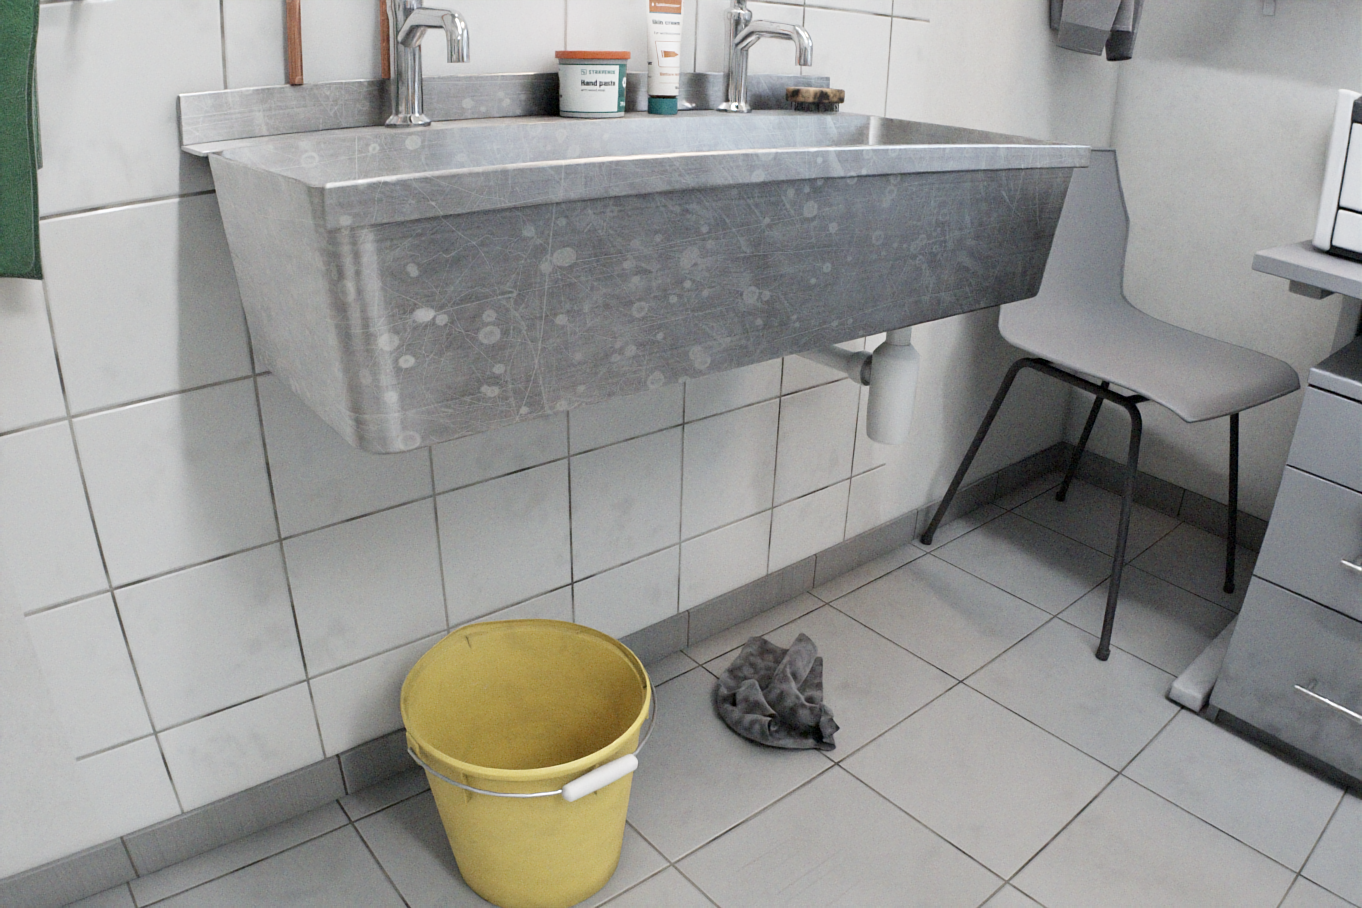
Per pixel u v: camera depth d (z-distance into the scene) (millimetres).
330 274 563
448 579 1211
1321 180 1624
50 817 930
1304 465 1172
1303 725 1238
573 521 1319
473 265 608
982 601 1712
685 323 757
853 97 1397
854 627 1628
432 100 966
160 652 974
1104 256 1811
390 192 543
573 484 1297
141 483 906
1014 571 1814
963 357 1834
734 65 1152
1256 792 1227
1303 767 1268
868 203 839
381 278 569
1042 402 2123
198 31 795
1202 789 1240
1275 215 1719
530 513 1265
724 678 1465
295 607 1075
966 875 1114
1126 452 2128
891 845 1164
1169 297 1952
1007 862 1132
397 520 1132
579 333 691
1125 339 1743
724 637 1590
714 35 1192
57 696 903
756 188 742
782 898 1082
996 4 1550
